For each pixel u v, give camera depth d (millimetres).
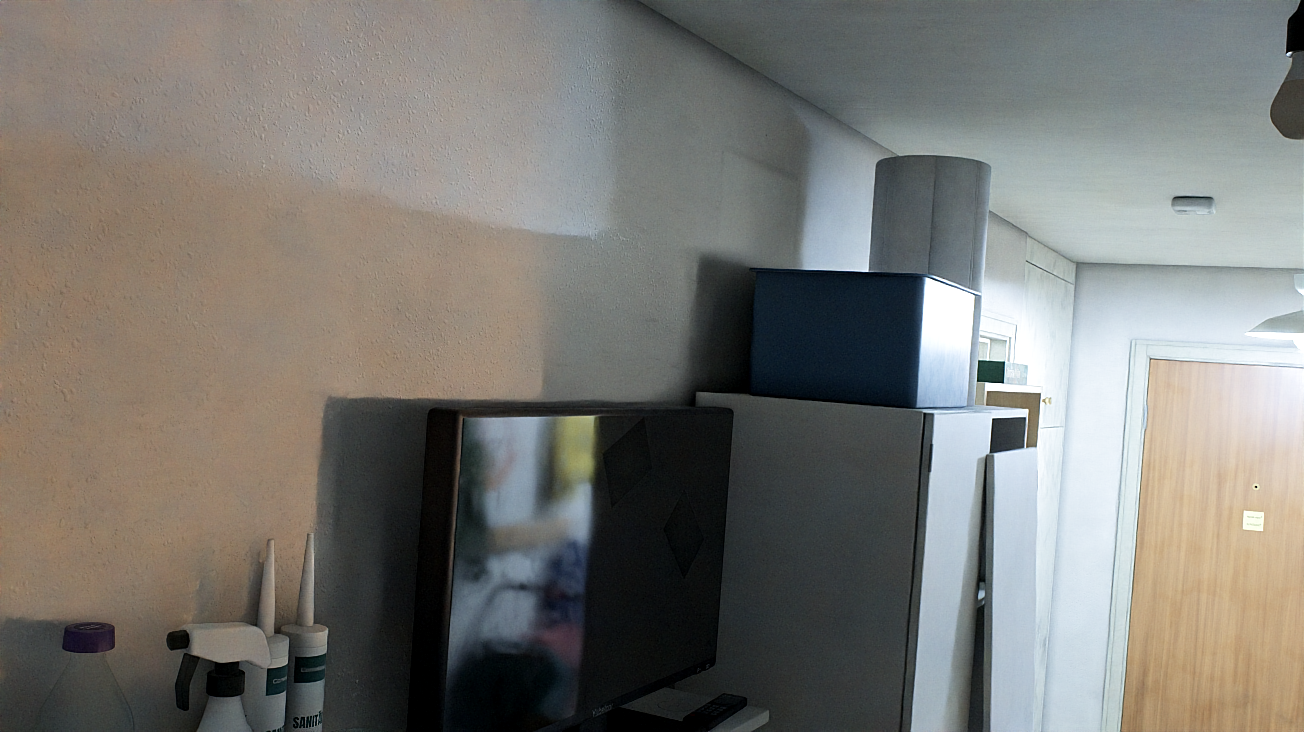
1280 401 4898
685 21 1967
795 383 2069
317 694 1255
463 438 1353
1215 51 1904
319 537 1340
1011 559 2340
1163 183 3145
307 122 1284
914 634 1901
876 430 1938
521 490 1459
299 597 1260
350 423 1372
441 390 1511
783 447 2013
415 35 1424
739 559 2045
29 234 1013
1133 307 5180
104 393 1088
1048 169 3071
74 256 1052
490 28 1549
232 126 1196
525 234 1647
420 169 1449
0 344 997
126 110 1088
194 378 1176
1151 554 5118
